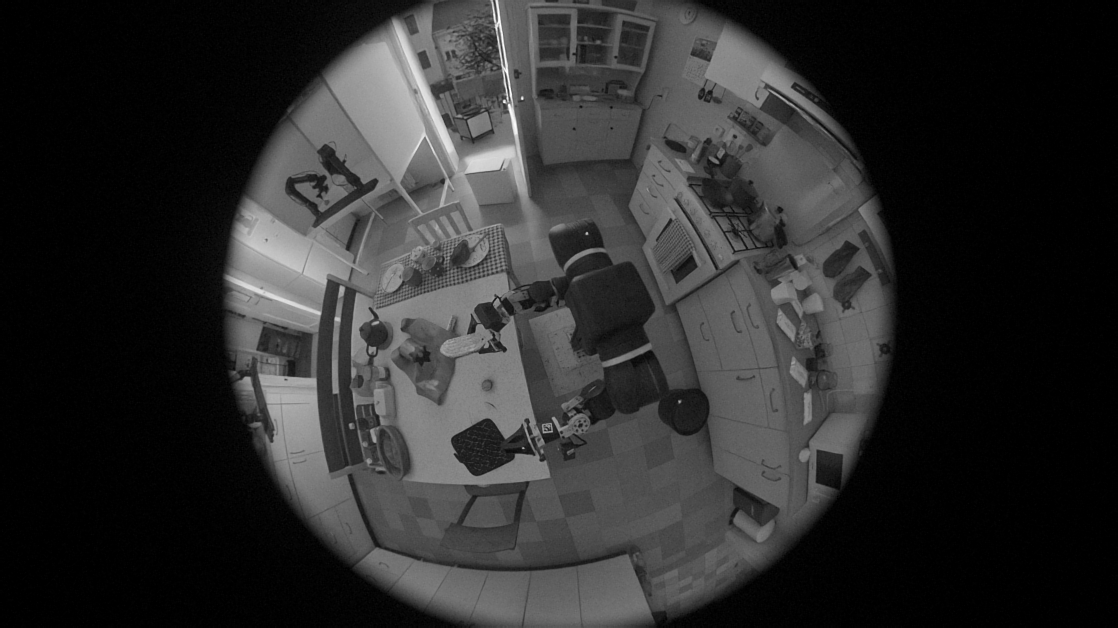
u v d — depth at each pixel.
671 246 1.168
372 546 0.613
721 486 1.034
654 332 1.524
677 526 0.939
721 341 1.019
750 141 0.706
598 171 2.154
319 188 0.768
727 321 0.949
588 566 0.761
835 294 0.465
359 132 0.525
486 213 1.930
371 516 0.851
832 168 0.287
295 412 0.693
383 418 0.632
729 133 0.822
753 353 0.766
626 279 0.309
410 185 1.979
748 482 0.662
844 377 0.406
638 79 1.203
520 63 1.072
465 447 0.615
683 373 1.411
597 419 0.457
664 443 1.235
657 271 1.494
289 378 0.902
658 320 1.555
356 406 0.721
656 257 1.380
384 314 0.793
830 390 0.475
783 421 0.531
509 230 1.844
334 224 1.544
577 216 1.893
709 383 1.163
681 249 1.073
